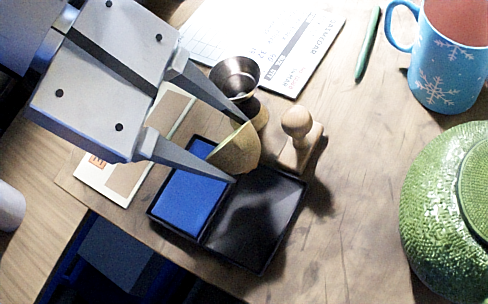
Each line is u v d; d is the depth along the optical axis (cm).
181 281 112.4
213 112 48.3
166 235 41.7
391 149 42.3
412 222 29.8
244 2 56.1
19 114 79.1
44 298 60.0
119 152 27.2
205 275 39.0
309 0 55.1
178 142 47.1
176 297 121.5
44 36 22.8
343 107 45.8
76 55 25.9
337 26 51.1
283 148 42.6
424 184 29.8
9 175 71.3
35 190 68.4
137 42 29.7
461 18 40.3
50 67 24.3
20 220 65.1
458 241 26.2
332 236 38.9
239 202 42.0
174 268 111.0
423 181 30.1
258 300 37.0
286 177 42.4
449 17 41.0
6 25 21.2
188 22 56.0
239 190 42.6
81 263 115.6
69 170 47.9
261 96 48.3
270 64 49.6
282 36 51.6
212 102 36.2
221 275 38.8
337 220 39.6
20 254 62.2
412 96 45.0
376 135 43.4
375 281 36.0
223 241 40.2
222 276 38.7
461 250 25.9
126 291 99.3
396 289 35.2
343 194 40.8
